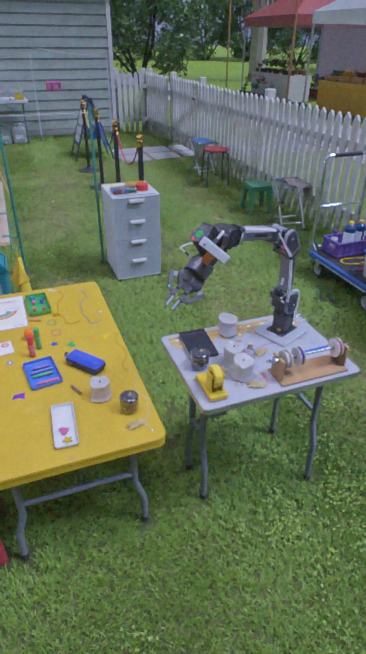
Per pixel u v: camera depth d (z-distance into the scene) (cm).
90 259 386.0
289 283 160.7
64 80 827.7
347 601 152.2
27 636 143.4
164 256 392.8
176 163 684.8
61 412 157.4
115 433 149.4
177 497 185.6
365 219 390.4
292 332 177.7
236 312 313.2
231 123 585.0
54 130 862.2
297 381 152.4
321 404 235.1
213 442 213.0
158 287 342.2
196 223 464.9
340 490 190.6
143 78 875.8
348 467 199.6
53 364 180.5
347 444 212.4
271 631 144.9
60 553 165.2
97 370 173.4
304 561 163.2
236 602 152.4
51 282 351.9
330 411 231.2
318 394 172.8
